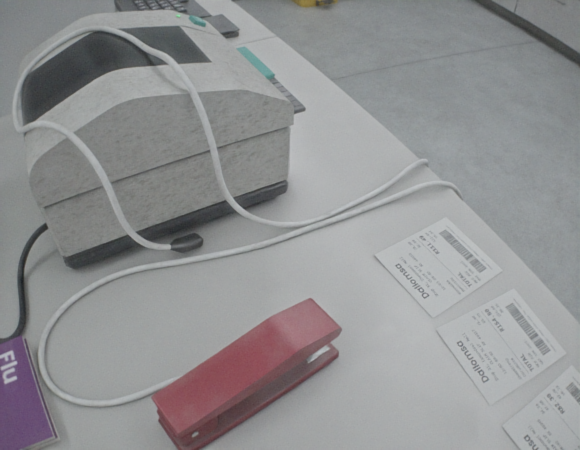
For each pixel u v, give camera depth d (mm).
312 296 411
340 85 2375
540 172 1984
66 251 389
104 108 327
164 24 451
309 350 328
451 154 2032
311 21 2915
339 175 515
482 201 1840
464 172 1955
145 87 344
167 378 354
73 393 338
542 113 2324
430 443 322
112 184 373
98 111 327
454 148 2063
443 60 2636
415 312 401
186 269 426
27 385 324
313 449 320
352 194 496
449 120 2210
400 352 375
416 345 380
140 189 388
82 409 330
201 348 373
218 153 404
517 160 2031
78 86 357
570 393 343
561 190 1910
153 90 343
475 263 437
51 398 333
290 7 3074
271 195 470
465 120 2219
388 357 372
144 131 353
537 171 1987
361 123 581
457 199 496
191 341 377
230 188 437
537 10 2883
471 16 3180
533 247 1683
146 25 441
